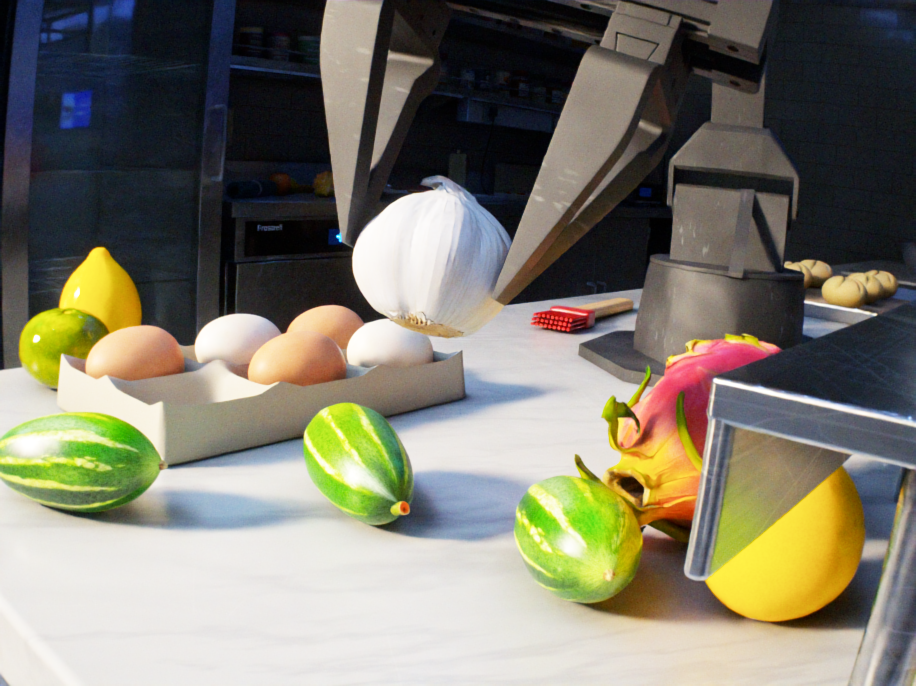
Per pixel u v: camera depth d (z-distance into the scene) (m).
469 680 0.234
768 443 0.117
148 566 0.285
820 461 0.142
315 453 0.343
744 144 0.616
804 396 0.097
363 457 0.327
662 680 0.236
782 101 3.997
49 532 0.299
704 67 0.252
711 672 0.240
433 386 0.513
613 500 0.276
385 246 0.255
